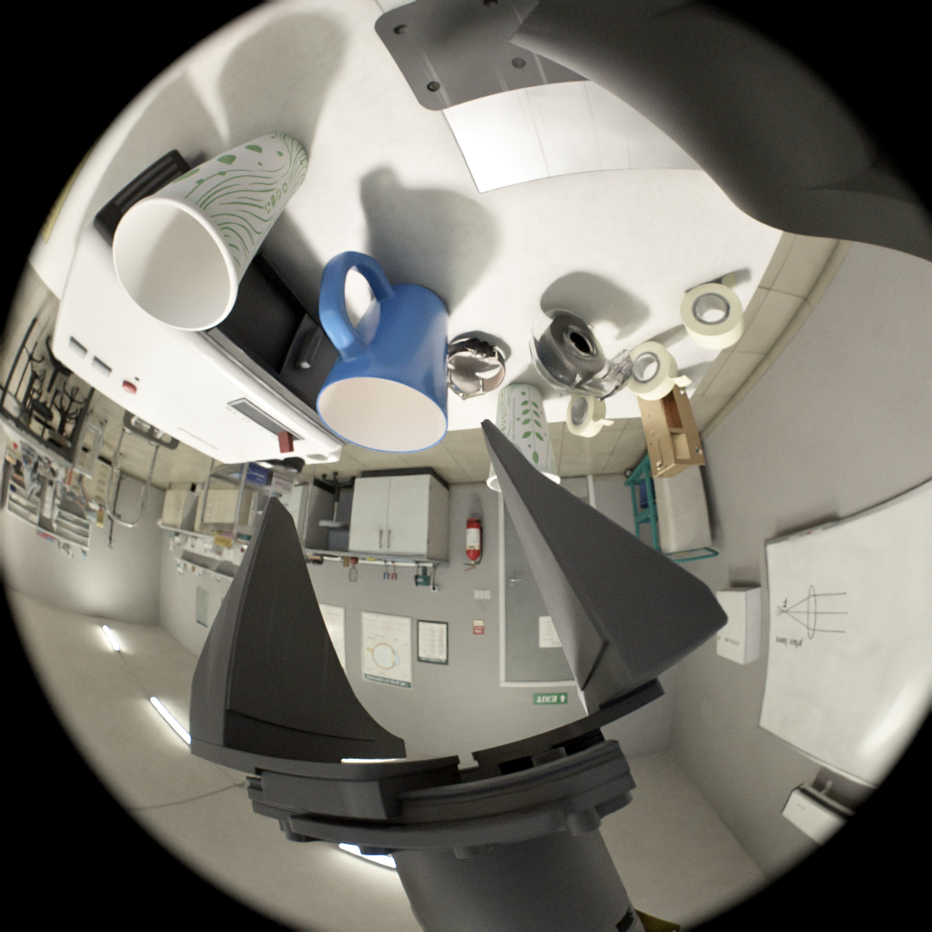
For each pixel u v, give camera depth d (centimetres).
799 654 80.9
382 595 311.1
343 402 21.6
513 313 25.2
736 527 167.0
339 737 6.7
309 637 7.9
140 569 331.6
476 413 42.0
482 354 28.0
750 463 151.0
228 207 6.2
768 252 14.4
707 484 210.9
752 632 122.2
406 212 15.8
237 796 77.3
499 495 327.2
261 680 5.1
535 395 35.2
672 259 18.1
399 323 18.5
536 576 9.1
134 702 91.6
